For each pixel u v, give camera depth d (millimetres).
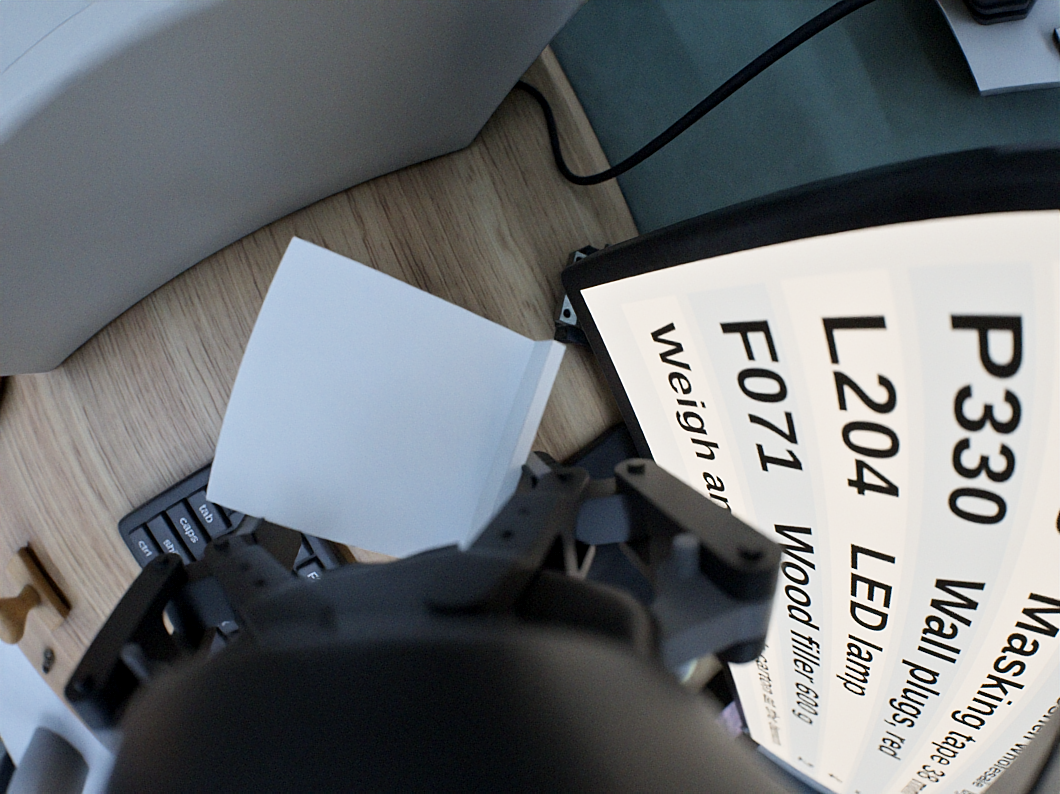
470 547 73
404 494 125
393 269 260
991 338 53
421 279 269
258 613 51
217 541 86
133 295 166
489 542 74
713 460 163
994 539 65
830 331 91
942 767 93
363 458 118
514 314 301
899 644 109
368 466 119
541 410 129
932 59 94
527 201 297
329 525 115
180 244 159
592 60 273
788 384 112
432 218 268
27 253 66
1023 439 52
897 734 123
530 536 75
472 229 281
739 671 254
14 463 134
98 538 174
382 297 117
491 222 287
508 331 135
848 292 81
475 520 133
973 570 73
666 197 303
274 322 103
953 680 85
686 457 179
